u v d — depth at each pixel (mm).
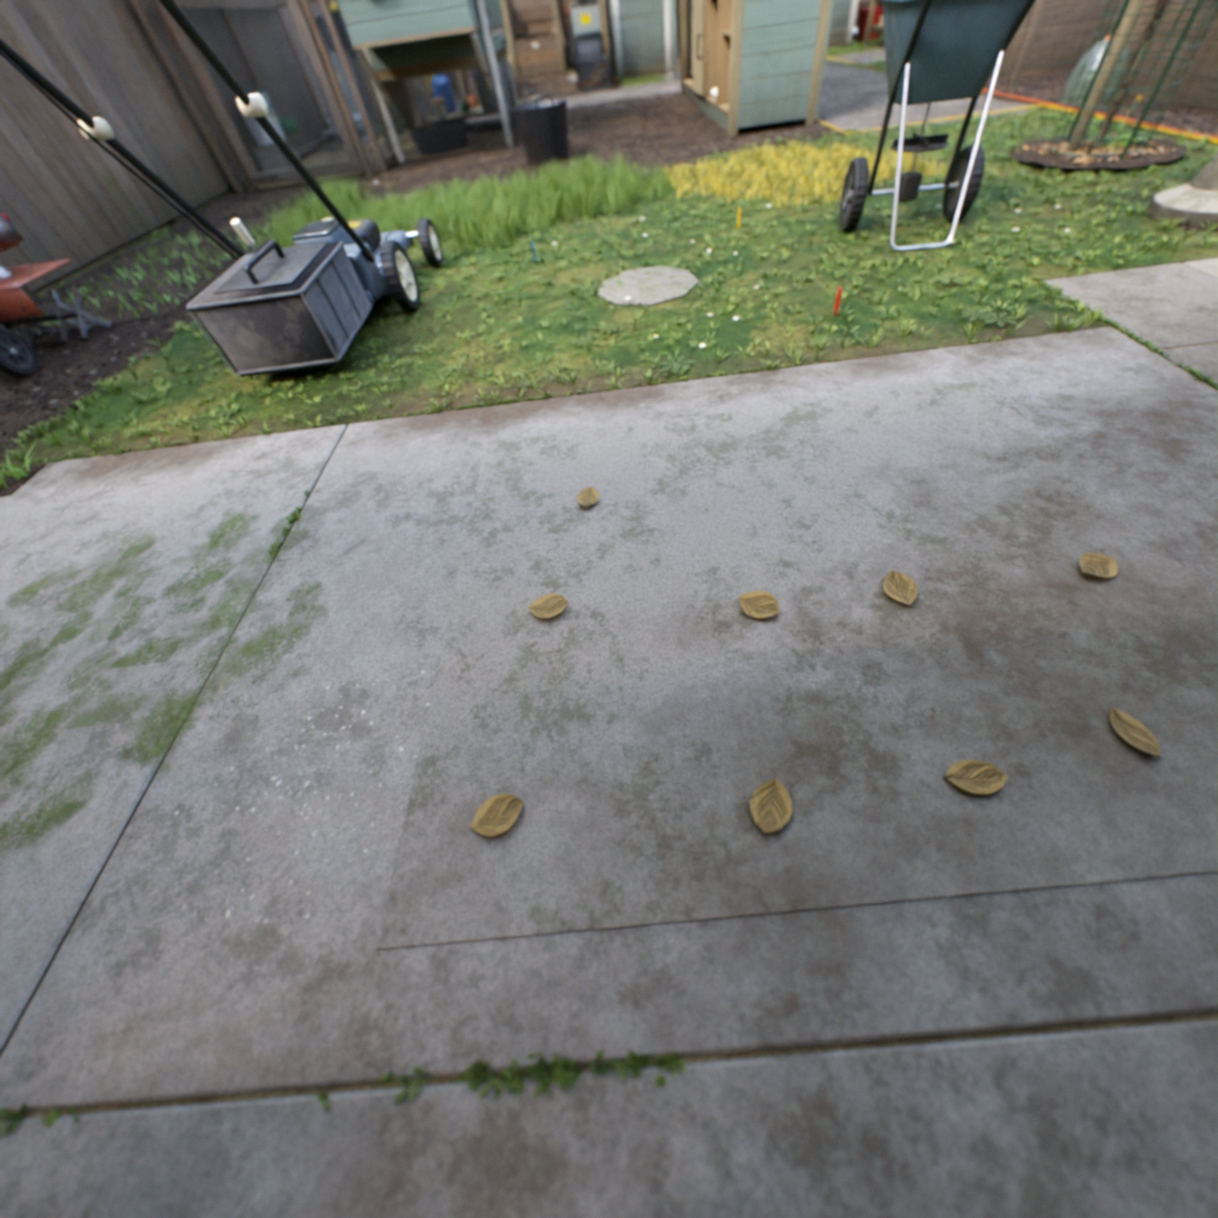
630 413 1299
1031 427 1093
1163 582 805
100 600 1036
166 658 914
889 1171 444
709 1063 502
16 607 1048
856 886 581
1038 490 967
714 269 1905
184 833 703
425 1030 539
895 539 922
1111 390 1157
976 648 763
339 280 1626
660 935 572
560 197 2649
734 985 537
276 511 1176
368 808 700
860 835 615
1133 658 727
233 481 1278
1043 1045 485
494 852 644
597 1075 503
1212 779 616
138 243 3189
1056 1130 450
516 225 2488
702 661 796
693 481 1089
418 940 590
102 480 1346
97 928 635
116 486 1319
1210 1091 456
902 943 546
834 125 3413
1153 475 967
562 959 567
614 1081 499
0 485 1362
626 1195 450
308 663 876
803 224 2142
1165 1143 439
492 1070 515
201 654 914
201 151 3760
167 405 1611
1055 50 3879
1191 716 667
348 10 3350
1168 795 610
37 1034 570
